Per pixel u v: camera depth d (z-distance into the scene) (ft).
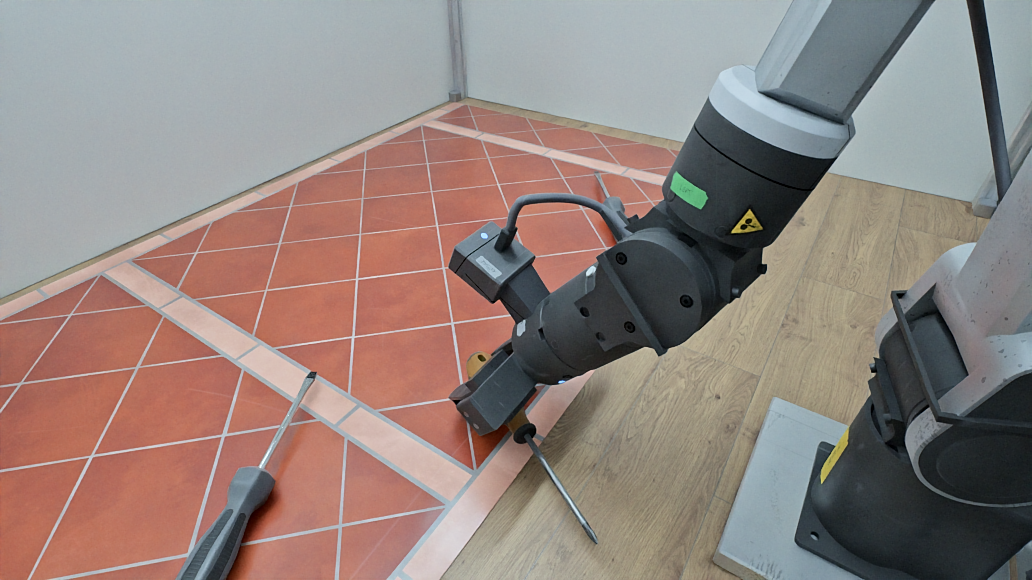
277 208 2.360
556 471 1.287
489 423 1.067
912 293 0.935
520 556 1.126
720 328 1.686
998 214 0.752
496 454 1.323
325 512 1.209
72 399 1.491
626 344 0.965
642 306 0.840
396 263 2.000
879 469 0.935
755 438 1.353
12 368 1.593
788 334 1.658
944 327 0.876
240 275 1.956
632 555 1.124
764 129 0.645
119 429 1.405
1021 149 2.069
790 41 0.611
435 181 2.547
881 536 0.985
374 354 1.613
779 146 0.648
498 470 1.287
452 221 2.242
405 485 1.259
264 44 2.353
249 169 2.493
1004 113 2.089
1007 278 0.708
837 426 1.307
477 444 1.348
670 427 1.385
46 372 1.577
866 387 1.481
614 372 1.543
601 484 1.258
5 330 1.732
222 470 1.301
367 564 1.114
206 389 1.512
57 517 1.210
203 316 1.771
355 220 2.263
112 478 1.288
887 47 0.575
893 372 0.926
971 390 0.727
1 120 1.720
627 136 2.964
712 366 1.555
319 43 2.576
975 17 0.870
